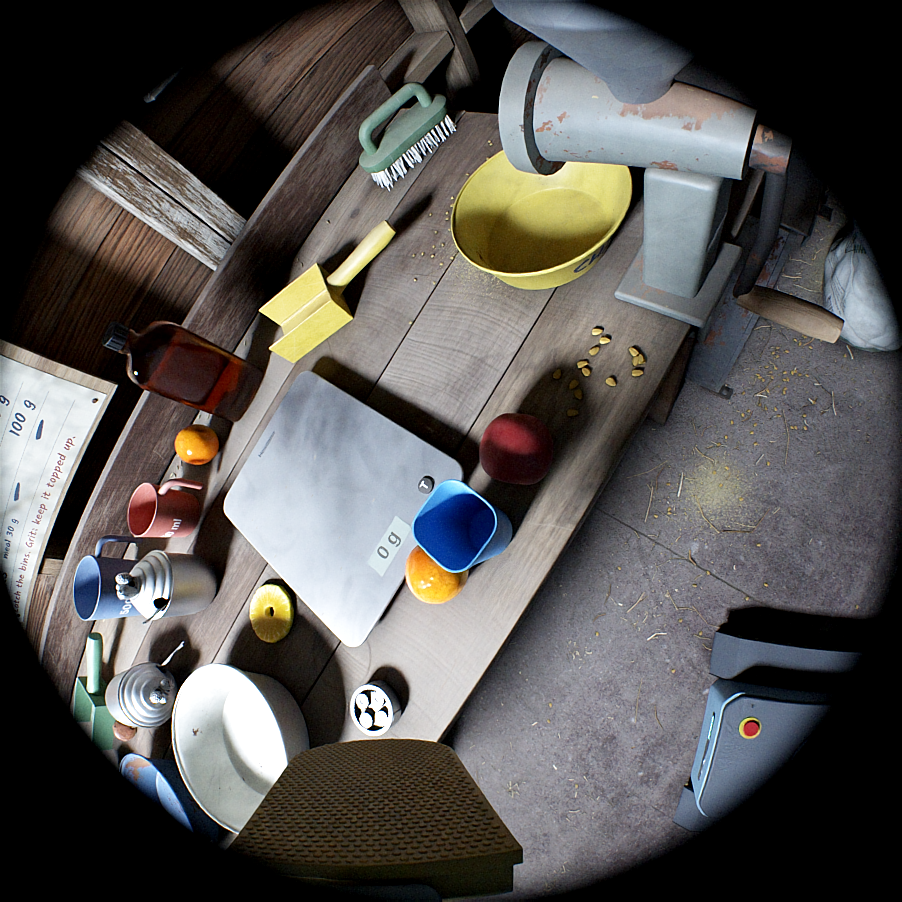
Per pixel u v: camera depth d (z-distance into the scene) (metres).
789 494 0.987
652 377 0.385
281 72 0.570
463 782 0.172
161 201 0.482
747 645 0.841
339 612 0.427
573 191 0.468
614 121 0.248
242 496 0.527
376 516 0.438
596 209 0.450
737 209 0.388
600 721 1.029
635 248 0.424
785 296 0.335
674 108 0.223
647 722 0.984
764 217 0.266
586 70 0.246
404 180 0.597
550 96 0.260
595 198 0.453
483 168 0.459
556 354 0.430
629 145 0.255
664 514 1.102
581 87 0.248
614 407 0.392
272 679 0.454
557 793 1.015
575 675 1.085
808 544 0.940
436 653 0.399
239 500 0.527
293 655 0.463
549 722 1.074
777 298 0.337
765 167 0.221
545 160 0.314
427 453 0.433
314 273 0.562
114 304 0.563
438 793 0.160
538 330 0.445
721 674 0.864
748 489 1.032
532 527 0.394
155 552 0.489
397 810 0.142
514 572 0.390
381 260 0.569
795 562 0.943
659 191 0.281
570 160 0.301
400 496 0.433
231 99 0.539
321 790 0.164
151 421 0.594
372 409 0.478
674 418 1.154
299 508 0.483
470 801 0.149
